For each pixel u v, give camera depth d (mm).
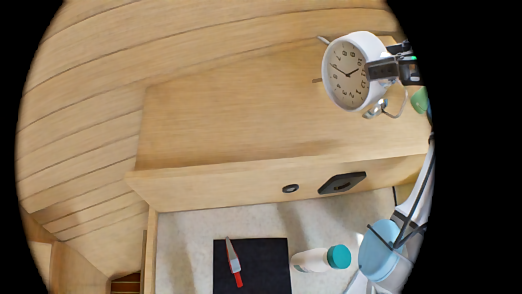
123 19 308
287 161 311
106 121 448
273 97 412
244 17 388
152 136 366
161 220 445
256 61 463
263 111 395
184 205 423
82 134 444
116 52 345
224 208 459
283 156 350
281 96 414
